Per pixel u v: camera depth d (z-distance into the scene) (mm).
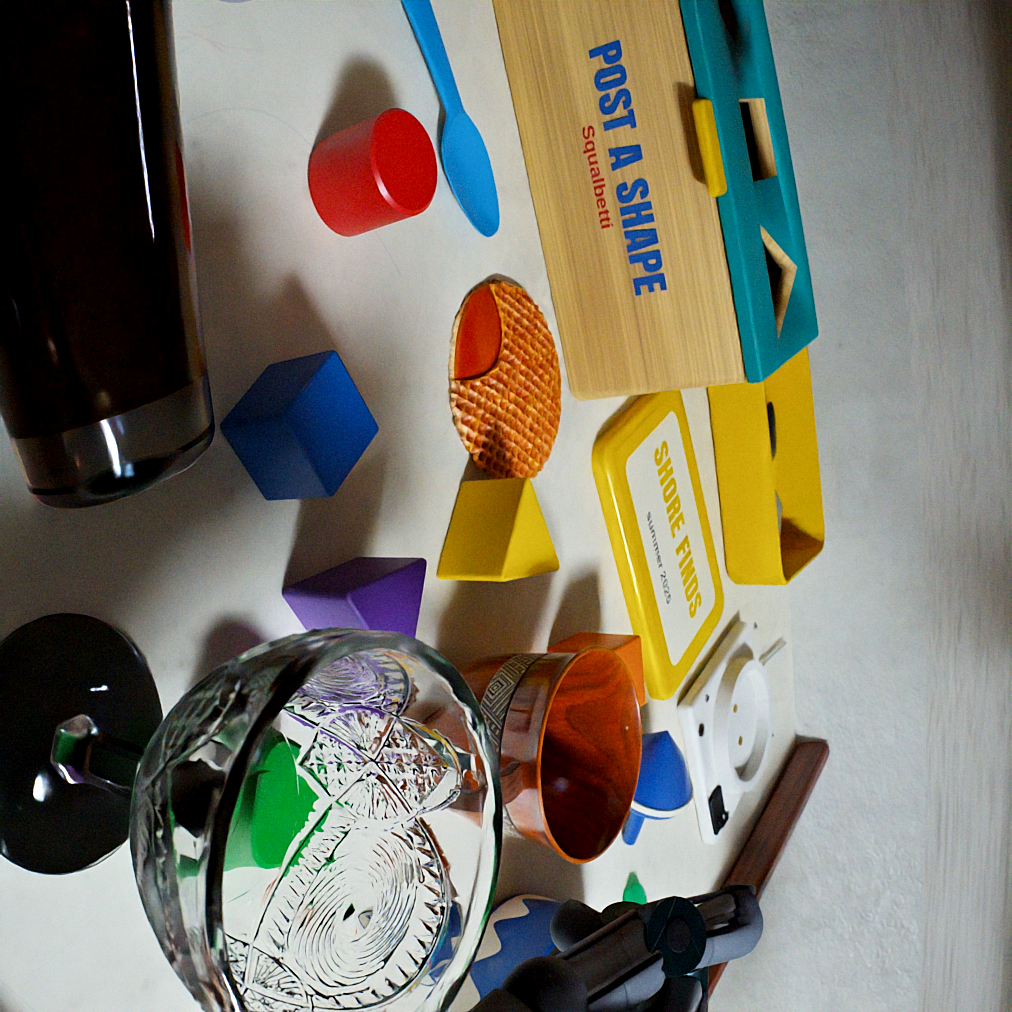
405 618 344
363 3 384
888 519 719
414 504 406
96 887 279
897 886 737
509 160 466
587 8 426
